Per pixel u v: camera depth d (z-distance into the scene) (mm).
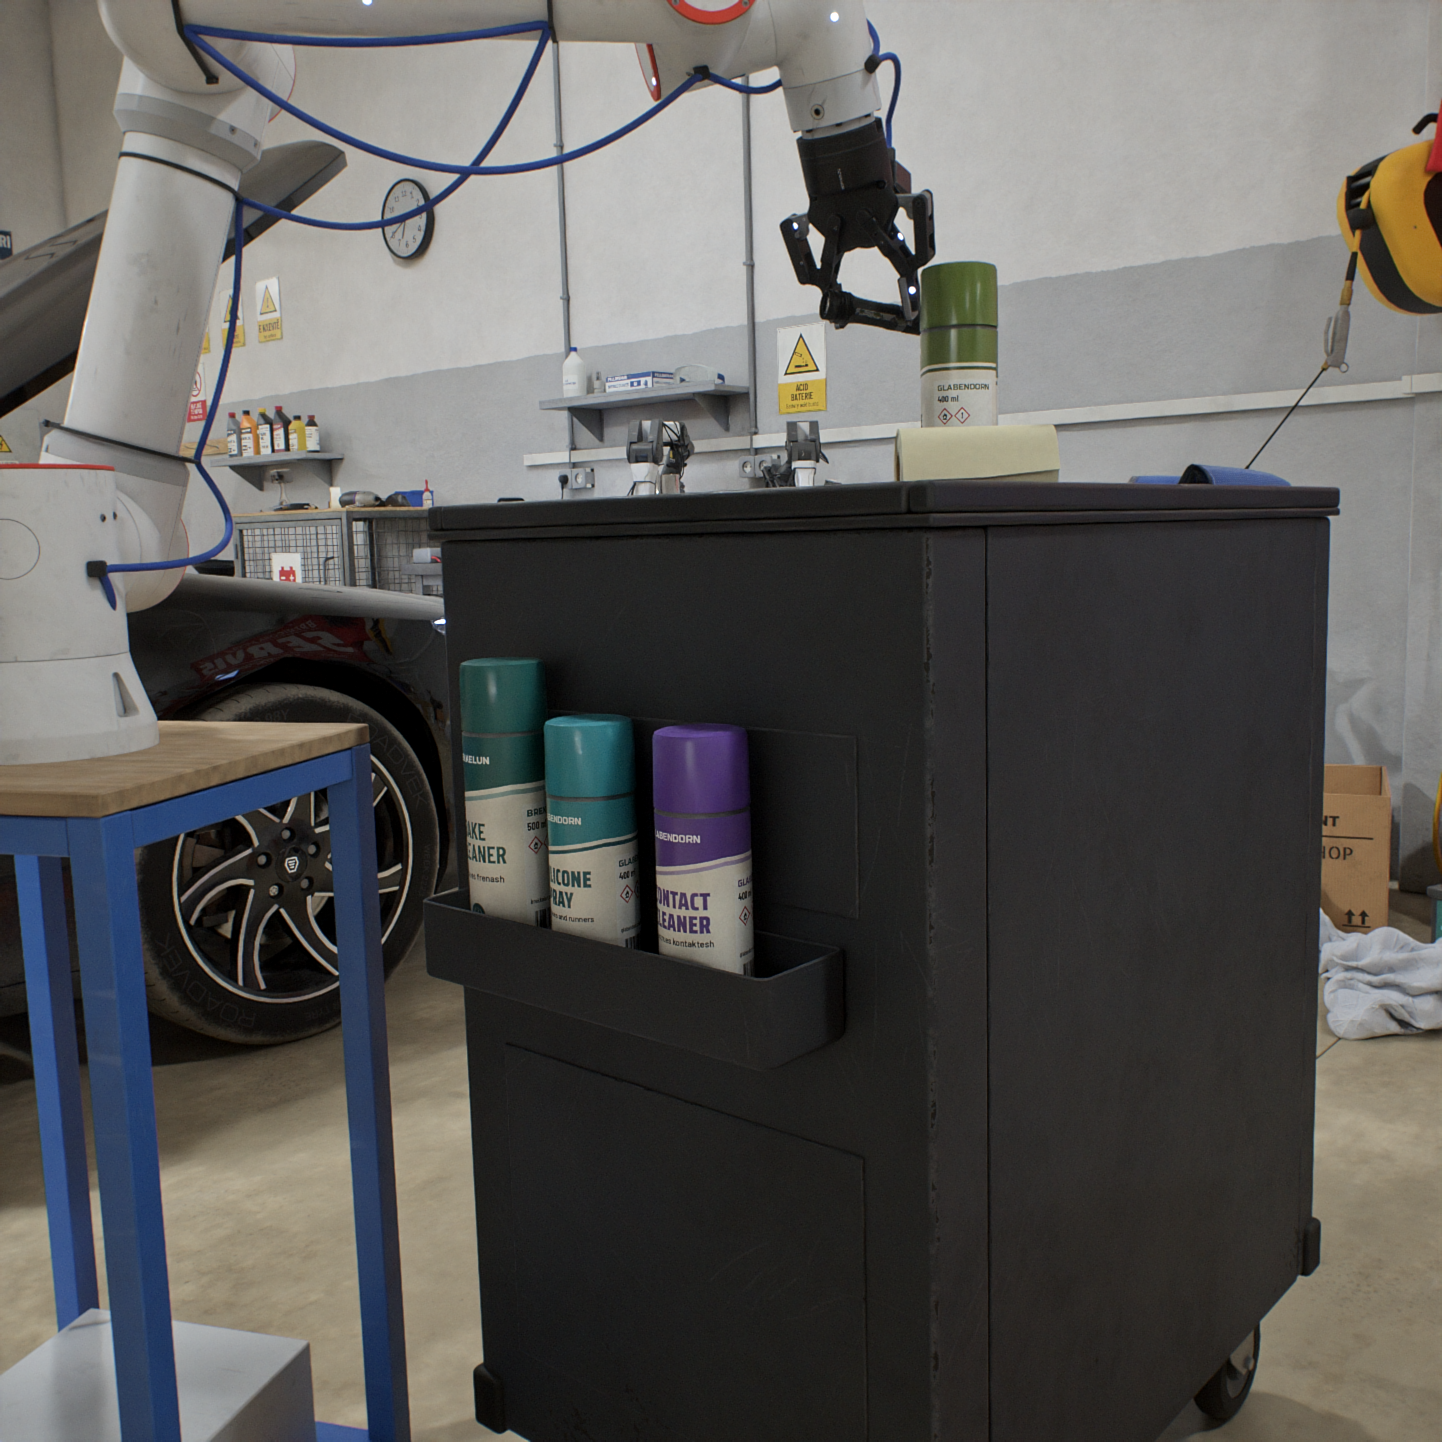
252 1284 1829
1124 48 3913
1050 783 994
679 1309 1079
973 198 4263
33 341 2487
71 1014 1325
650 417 5213
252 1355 1219
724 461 5009
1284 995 1373
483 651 1144
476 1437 1504
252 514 5758
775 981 881
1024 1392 1022
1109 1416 1134
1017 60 4121
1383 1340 1635
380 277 6143
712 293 4957
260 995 2635
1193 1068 1217
